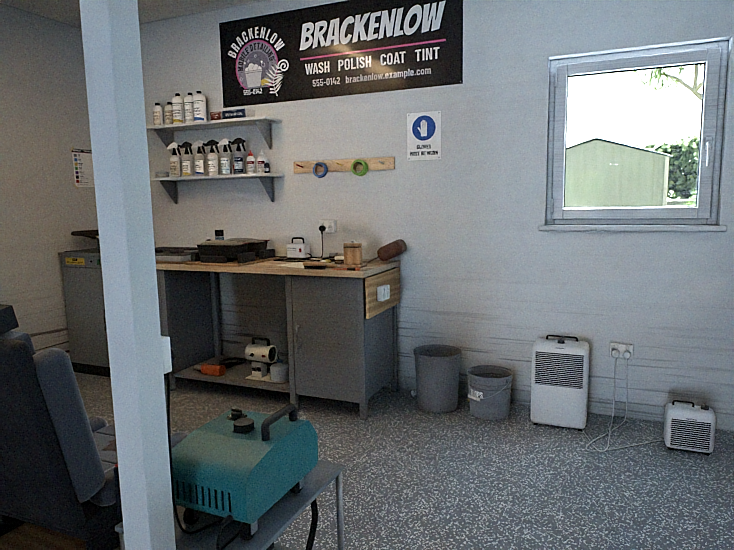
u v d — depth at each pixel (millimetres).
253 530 1402
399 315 3798
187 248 4182
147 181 1210
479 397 3297
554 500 2411
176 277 3962
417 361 3443
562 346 3107
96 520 1538
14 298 4015
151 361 1241
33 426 1384
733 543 2091
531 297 3431
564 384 3097
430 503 2406
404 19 3515
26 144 4055
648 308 3179
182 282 4020
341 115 3774
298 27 3812
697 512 2299
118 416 1242
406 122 3600
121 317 1198
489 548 2090
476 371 3485
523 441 2998
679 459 2761
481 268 3531
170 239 4511
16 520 1757
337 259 3529
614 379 3256
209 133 4223
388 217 3736
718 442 2940
